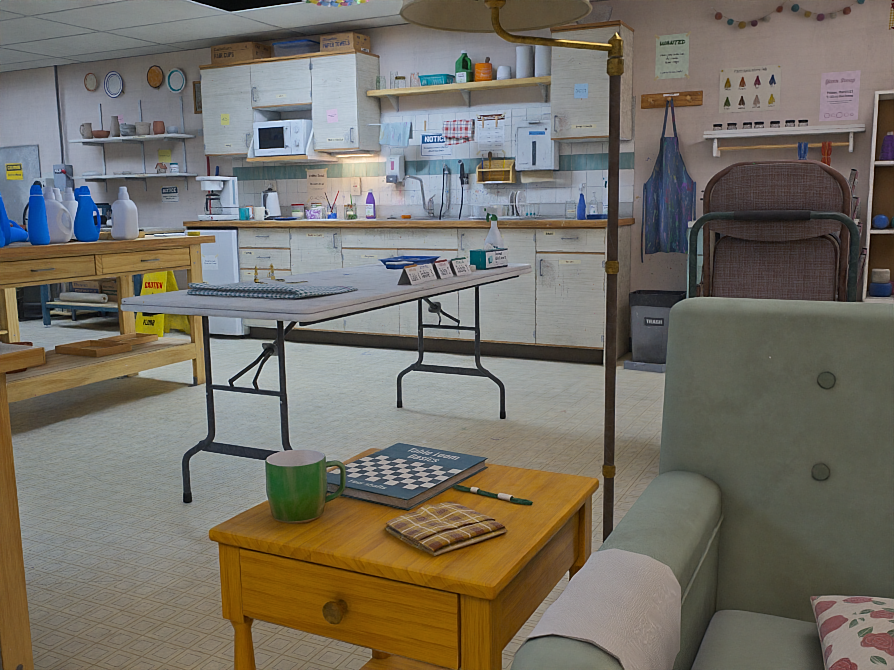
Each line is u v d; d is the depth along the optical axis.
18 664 1.499
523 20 1.632
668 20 5.393
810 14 5.001
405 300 3.075
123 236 4.393
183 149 7.288
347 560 1.107
